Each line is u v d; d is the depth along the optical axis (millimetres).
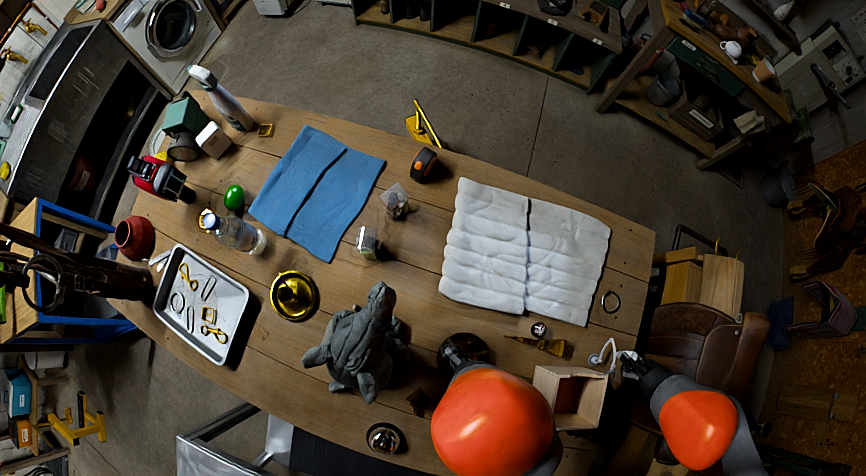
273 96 1721
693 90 1539
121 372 1322
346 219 749
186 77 1725
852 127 813
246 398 654
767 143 1573
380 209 762
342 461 1107
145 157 566
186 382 1356
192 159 769
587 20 1366
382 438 615
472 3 1829
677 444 337
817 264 1090
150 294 690
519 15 1797
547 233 753
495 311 722
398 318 712
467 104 1733
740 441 288
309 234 740
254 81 1747
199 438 639
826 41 576
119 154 1417
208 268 710
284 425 1217
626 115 1779
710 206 1676
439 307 720
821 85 790
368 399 509
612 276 746
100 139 1442
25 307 581
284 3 1735
